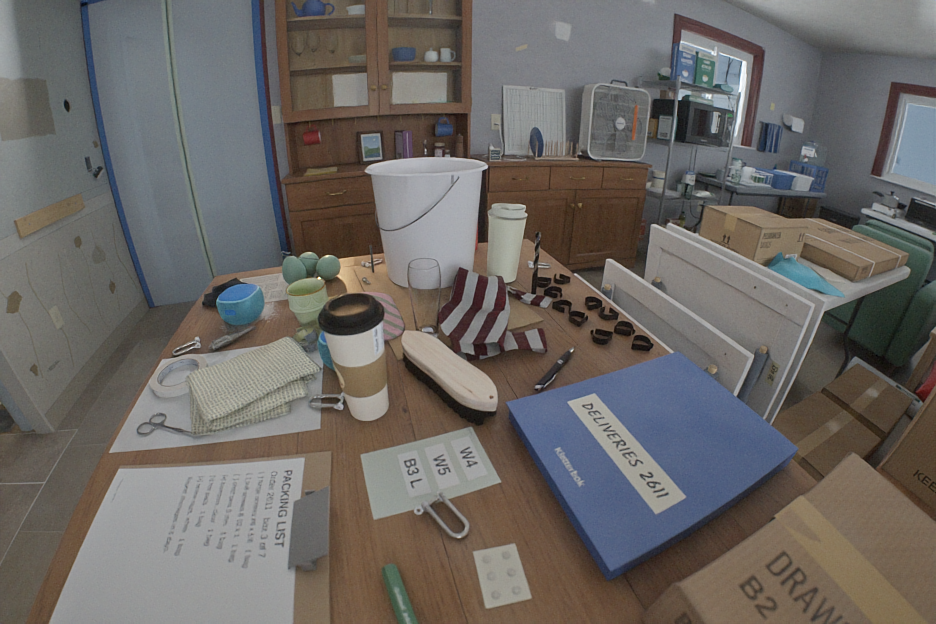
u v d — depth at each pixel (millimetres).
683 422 448
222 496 359
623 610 274
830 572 201
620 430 442
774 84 3099
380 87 1916
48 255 1265
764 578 212
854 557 205
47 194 1250
